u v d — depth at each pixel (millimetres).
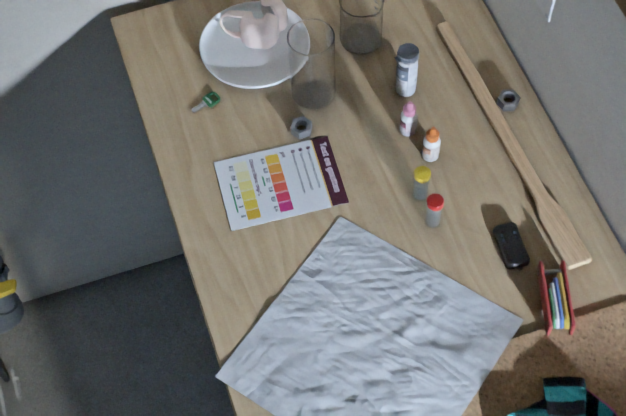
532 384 1418
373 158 1613
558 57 1550
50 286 2493
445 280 1504
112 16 1809
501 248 1517
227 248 1543
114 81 1952
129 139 2114
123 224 2369
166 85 1696
